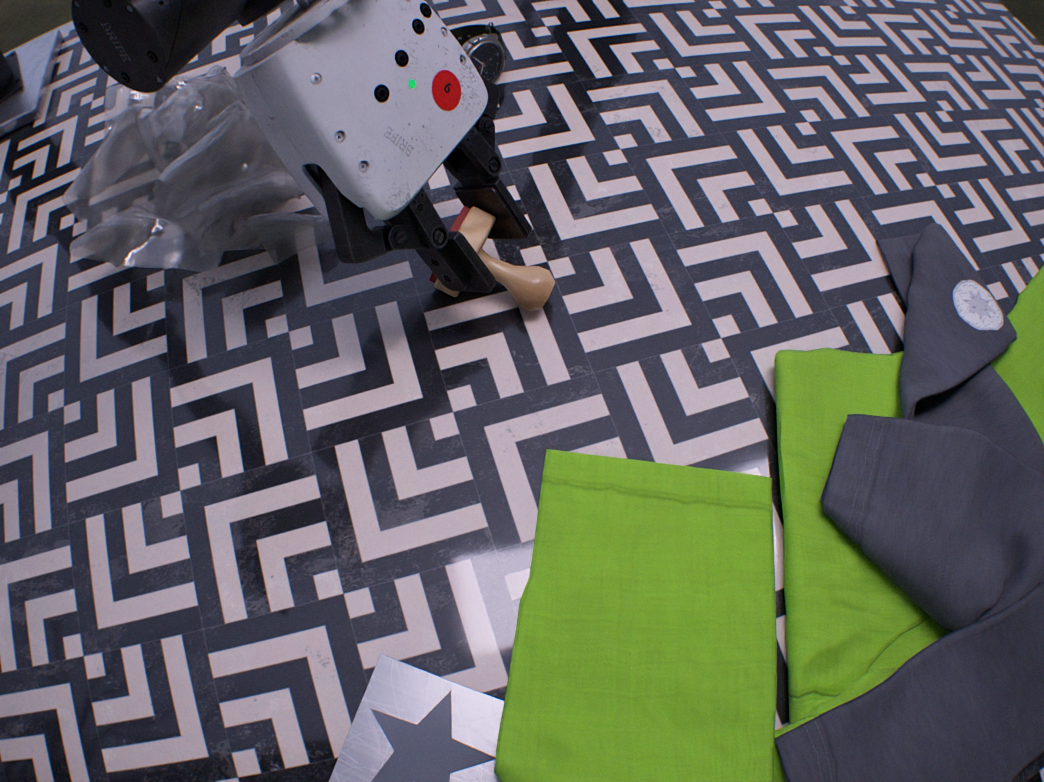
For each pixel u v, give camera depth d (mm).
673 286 427
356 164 295
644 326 414
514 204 380
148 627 337
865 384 396
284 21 280
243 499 368
